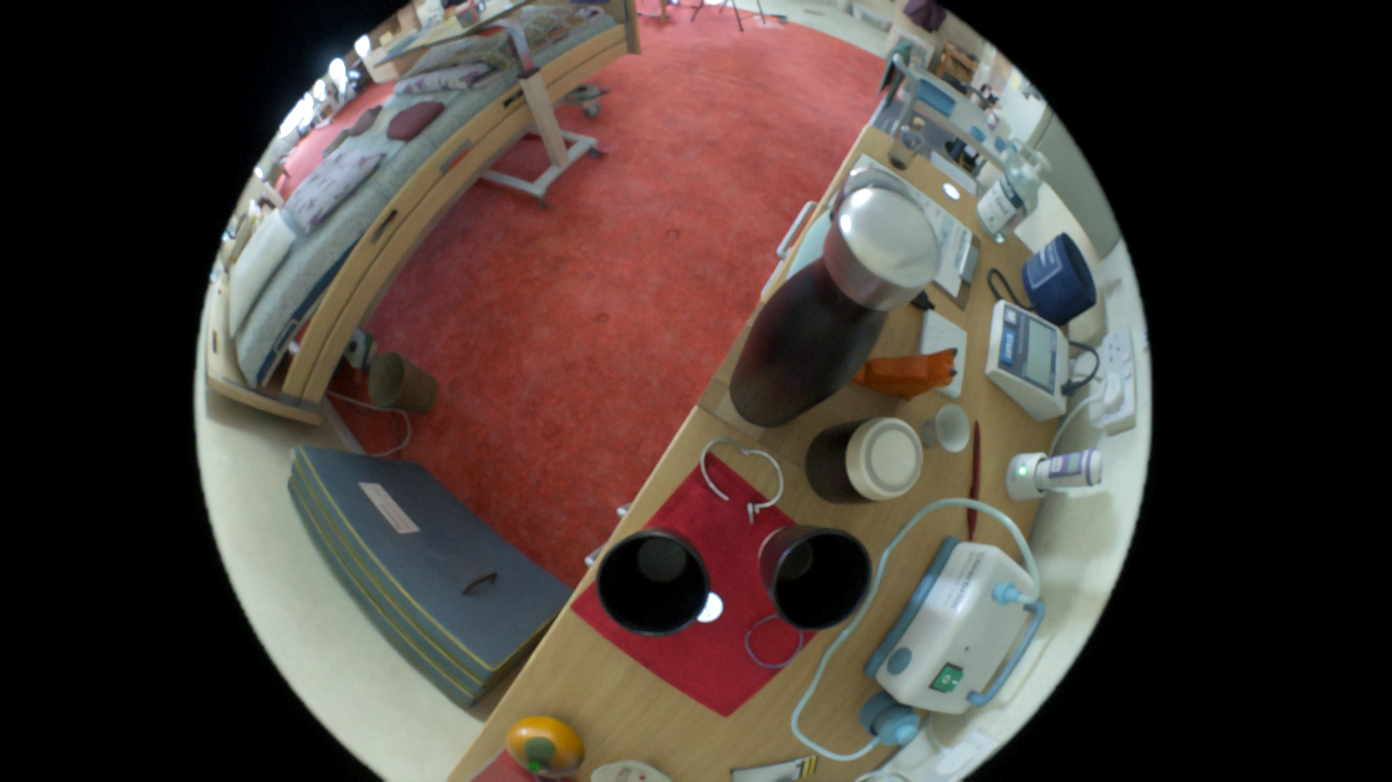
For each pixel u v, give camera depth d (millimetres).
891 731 206
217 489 261
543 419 1246
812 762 272
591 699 306
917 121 334
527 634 719
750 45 1733
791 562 326
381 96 2006
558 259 1370
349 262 820
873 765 260
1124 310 184
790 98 1570
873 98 1602
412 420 1260
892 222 104
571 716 301
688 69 1646
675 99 1570
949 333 361
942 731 229
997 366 338
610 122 1539
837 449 279
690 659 315
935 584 290
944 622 238
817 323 159
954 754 143
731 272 1335
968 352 370
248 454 515
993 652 208
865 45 1833
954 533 328
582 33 986
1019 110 242
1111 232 164
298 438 865
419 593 585
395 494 872
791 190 1414
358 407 1281
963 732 190
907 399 348
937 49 1260
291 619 310
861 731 280
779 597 256
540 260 1373
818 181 1426
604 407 1248
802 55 1711
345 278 835
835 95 1591
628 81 1628
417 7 1012
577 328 1308
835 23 1948
